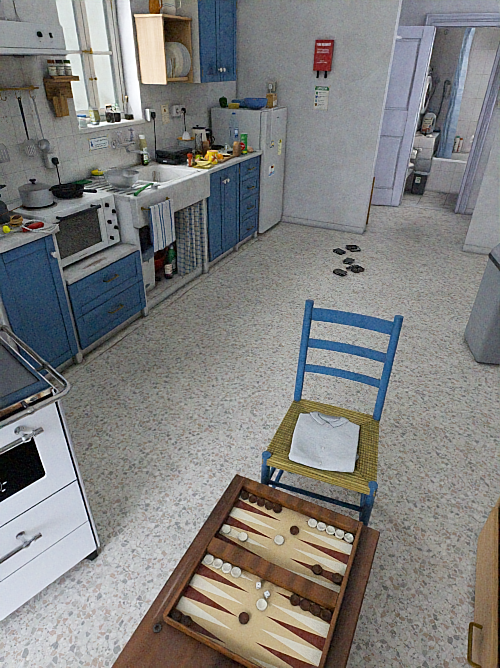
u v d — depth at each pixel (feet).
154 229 9.637
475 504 6.337
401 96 17.090
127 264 9.559
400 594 5.250
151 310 11.036
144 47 10.810
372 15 12.905
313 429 5.426
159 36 10.520
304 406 5.856
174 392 8.350
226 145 13.869
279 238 15.619
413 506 6.292
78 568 5.455
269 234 15.959
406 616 5.043
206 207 12.074
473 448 7.257
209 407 8.007
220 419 7.745
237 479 4.941
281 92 15.017
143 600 5.146
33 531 4.495
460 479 6.713
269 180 15.048
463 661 4.673
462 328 10.528
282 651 3.489
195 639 3.575
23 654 4.664
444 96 21.604
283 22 13.994
